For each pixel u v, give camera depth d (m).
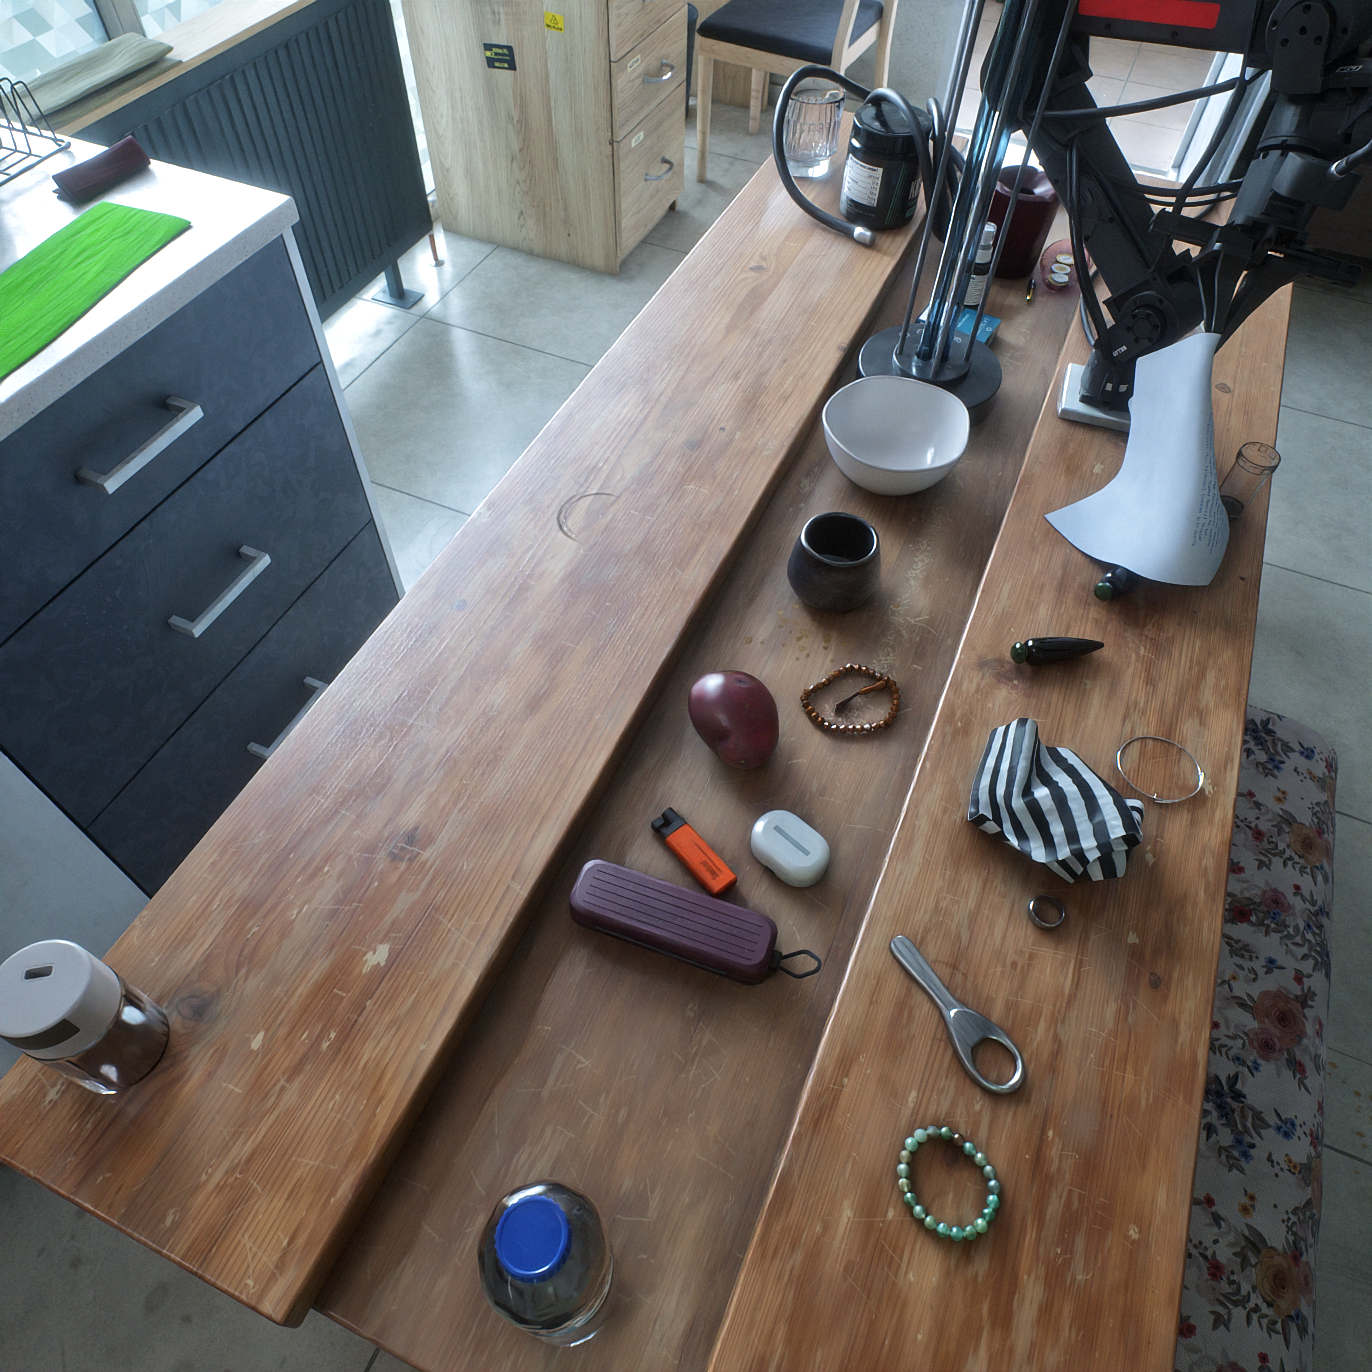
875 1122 0.607
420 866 0.705
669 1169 0.620
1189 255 0.926
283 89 1.982
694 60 3.306
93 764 1.195
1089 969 0.669
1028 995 0.657
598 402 1.030
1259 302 0.796
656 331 1.110
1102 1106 0.615
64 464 1.018
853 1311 0.547
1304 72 0.730
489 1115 0.637
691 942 0.680
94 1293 1.249
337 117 2.142
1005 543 0.916
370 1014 0.640
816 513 0.986
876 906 0.693
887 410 1.030
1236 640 0.850
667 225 2.873
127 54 1.675
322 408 1.363
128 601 1.159
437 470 2.206
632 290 2.662
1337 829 1.697
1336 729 1.826
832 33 2.647
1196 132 2.813
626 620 0.849
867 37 2.770
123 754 1.236
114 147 1.161
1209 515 0.829
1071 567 0.899
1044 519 0.937
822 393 1.053
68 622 1.090
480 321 2.559
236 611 1.341
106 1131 0.594
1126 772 0.766
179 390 1.123
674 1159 0.624
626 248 2.651
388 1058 0.624
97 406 1.031
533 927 0.715
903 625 0.899
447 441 2.267
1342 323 2.640
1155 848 0.726
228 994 0.646
